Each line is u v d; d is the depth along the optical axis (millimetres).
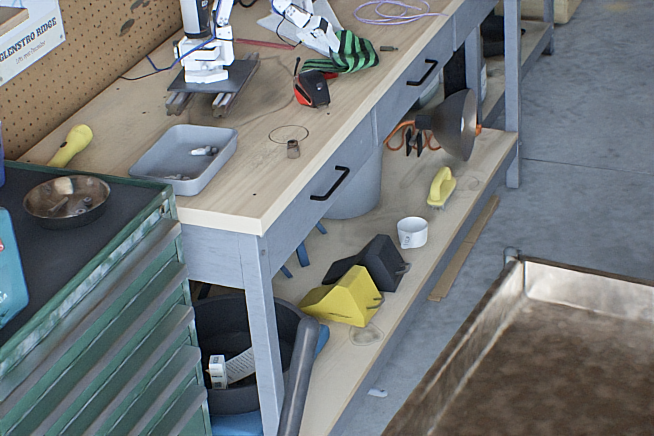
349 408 3087
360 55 2935
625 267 3788
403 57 2999
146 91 2946
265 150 2657
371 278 3410
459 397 2230
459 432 2155
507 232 4001
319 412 3019
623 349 2309
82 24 2871
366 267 3397
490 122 4447
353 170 2902
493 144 4061
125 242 2275
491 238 3979
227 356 3157
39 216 2268
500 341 2357
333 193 2815
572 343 2336
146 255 2278
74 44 2854
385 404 3345
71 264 2208
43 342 2076
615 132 4494
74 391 2127
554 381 2249
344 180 2862
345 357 3190
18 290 2068
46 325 2091
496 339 2357
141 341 2376
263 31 3189
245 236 2500
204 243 2553
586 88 4802
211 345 3201
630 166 4286
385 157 4045
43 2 2726
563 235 3961
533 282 2446
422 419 2120
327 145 2666
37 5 2709
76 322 2116
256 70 2996
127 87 2973
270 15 3265
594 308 2408
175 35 3212
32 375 2013
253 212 2448
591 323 2382
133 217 2326
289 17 2917
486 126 4410
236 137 2635
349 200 3710
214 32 2824
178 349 2507
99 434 2283
